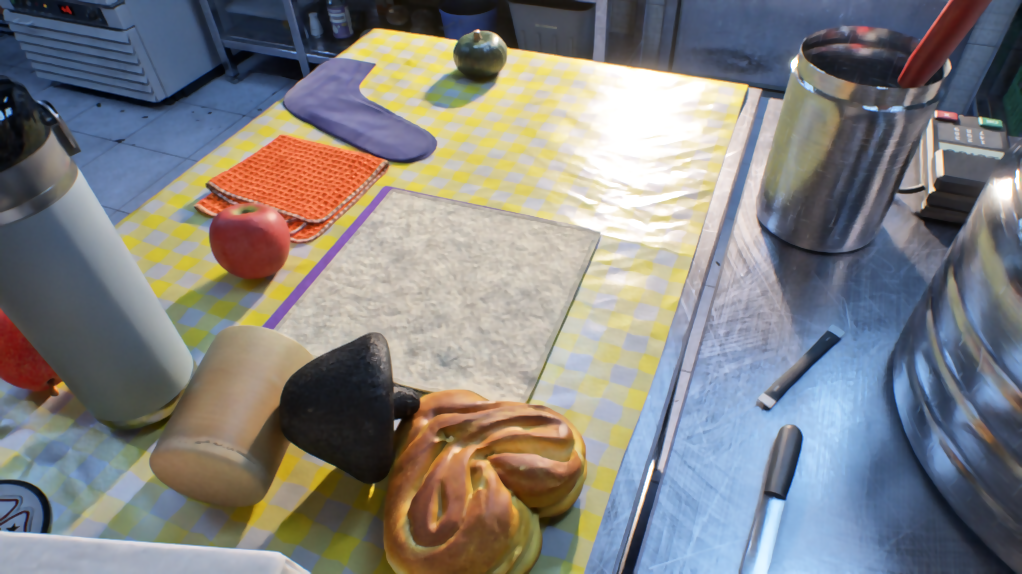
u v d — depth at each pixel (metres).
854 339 0.552
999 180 0.415
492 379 0.523
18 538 0.333
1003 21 2.177
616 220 0.670
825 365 0.533
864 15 2.368
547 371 0.535
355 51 0.953
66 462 0.486
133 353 0.456
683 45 2.688
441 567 0.381
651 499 1.432
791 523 0.440
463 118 0.822
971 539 0.429
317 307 0.586
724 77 2.712
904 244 0.635
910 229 0.650
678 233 0.653
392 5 2.792
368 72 0.910
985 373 0.390
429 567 0.382
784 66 2.592
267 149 0.759
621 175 0.726
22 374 0.504
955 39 0.473
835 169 0.565
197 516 0.453
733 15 2.538
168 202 0.704
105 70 2.634
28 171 0.360
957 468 0.423
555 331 0.559
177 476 0.429
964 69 2.313
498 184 0.720
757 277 0.608
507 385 0.519
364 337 0.439
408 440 0.443
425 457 0.430
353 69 0.908
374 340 0.430
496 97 0.858
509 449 0.438
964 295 0.413
